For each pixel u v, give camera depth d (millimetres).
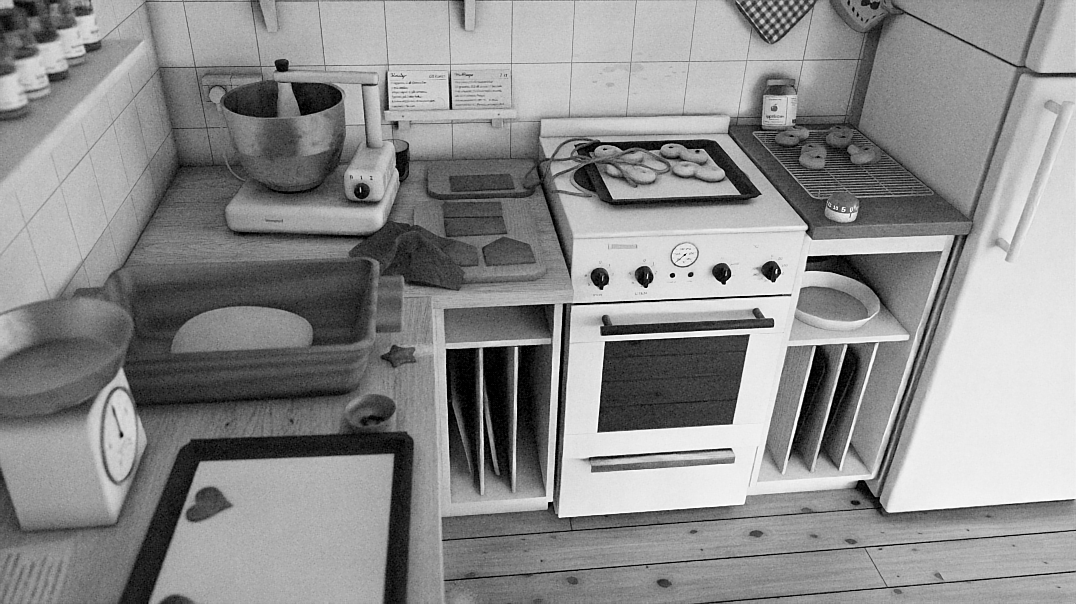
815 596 2038
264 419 1322
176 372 1282
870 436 2229
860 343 2094
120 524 1133
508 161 2177
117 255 1693
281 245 1804
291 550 1096
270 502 1167
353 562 1082
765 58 2180
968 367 1976
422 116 2099
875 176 1992
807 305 2109
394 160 1931
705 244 1779
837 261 2321
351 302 1536
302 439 1257
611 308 1830
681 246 1774
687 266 1799
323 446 1257
